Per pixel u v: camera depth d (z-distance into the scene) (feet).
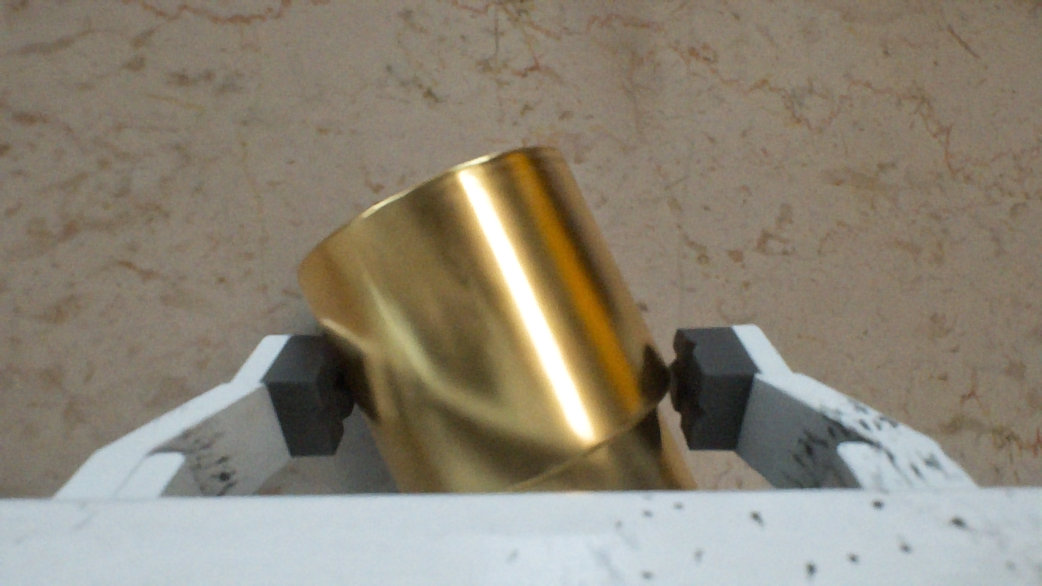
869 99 0.637
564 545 0.166
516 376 0.265
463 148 0.483
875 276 0.600
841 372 0.567
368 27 0.474
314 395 0.297
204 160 0.420
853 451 0.228
